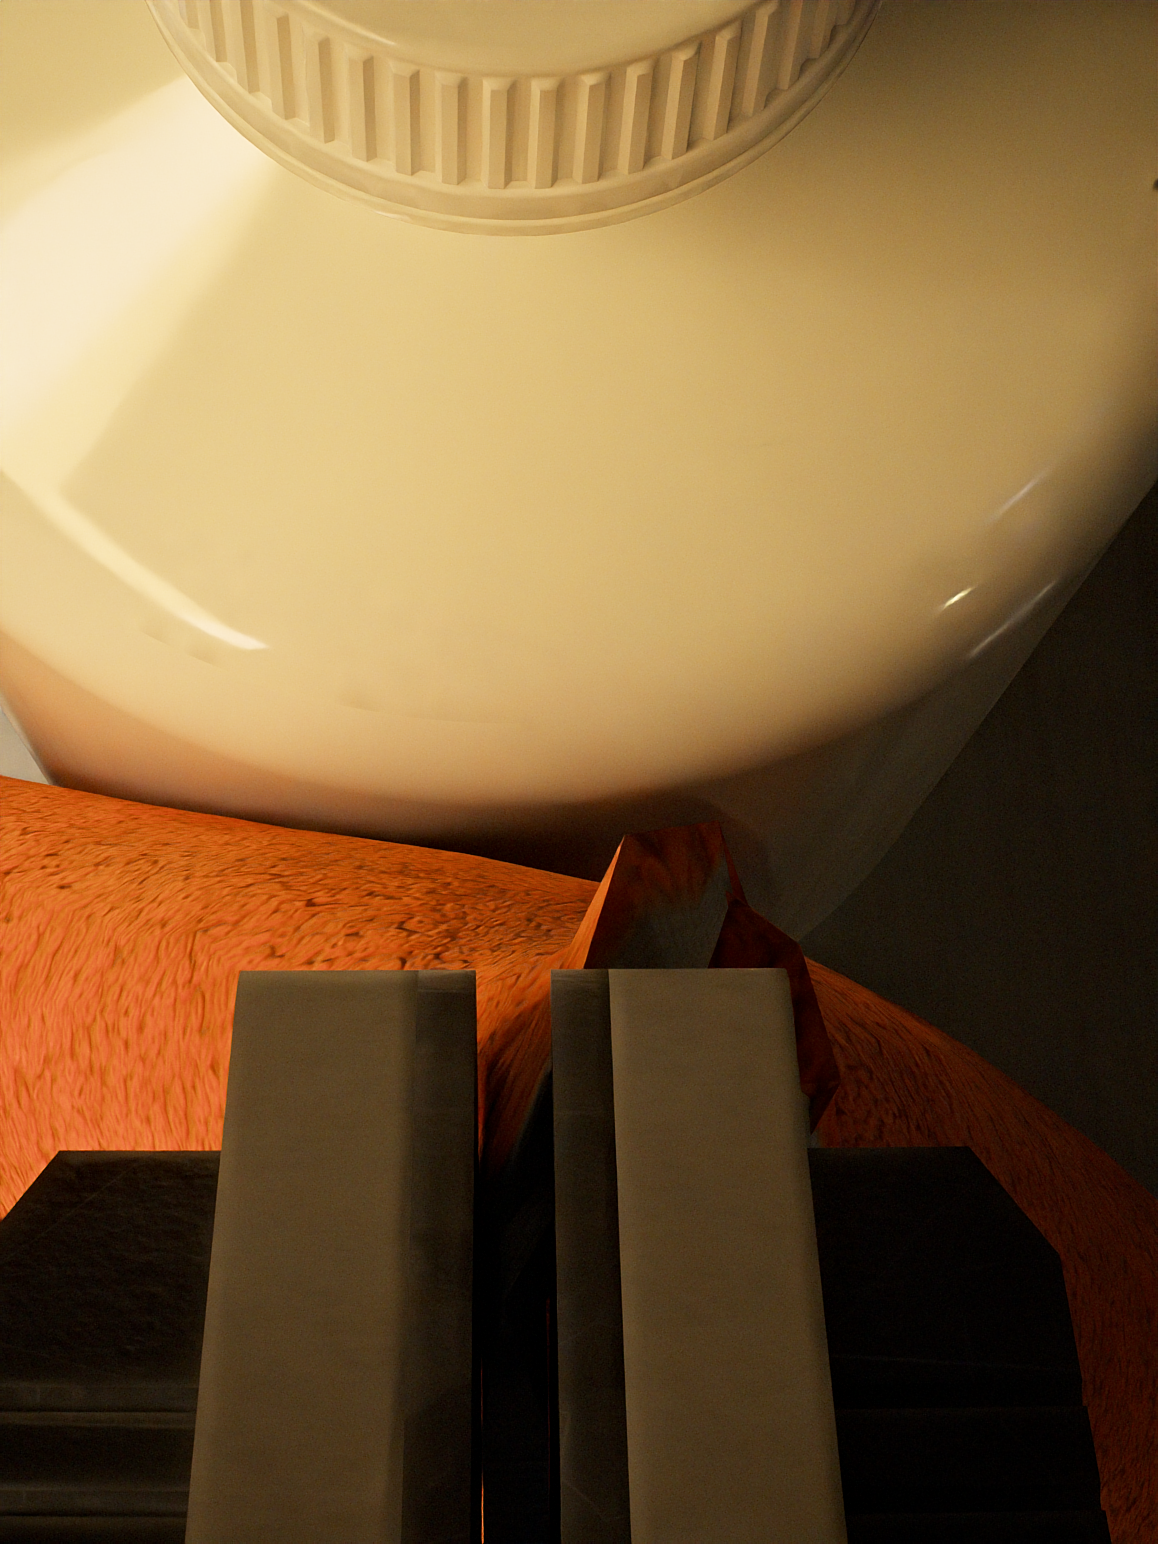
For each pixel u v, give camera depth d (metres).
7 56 0.175
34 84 0.174
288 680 0.175
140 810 0.186
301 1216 0.104
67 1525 0.100
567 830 0.188
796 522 0.174
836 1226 0.111
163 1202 0.112
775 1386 0.099
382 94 0.151
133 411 0.173
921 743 0.204
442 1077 0.110
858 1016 0.151
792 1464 0.096
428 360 0.172
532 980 0.124
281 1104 0.109
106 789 0.219
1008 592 0.179
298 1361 0.099
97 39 0.173
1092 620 0.320
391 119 0.153
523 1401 0.108
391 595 0.173
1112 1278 0.171
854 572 0.175
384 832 0.191
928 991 0.315
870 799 0.216
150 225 0.173
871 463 0.174
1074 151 0.176
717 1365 0.099
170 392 0.173
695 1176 0.106
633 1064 0.110
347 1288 0.102
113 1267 0.109
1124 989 0.315
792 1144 0.107
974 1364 0.106
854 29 0.161
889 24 0.174
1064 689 0.319
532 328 0.171
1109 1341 0.169
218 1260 0.103
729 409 0.173
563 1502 0.095
